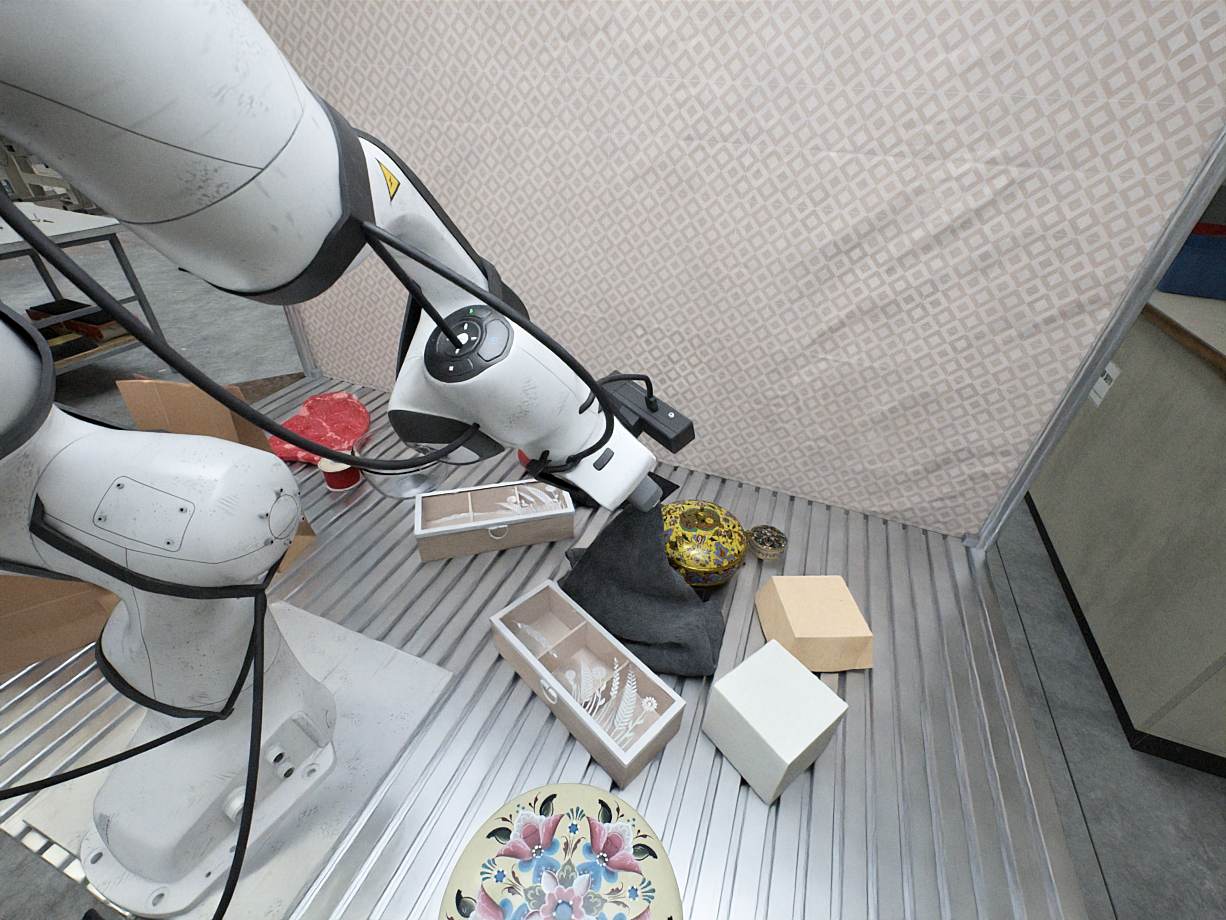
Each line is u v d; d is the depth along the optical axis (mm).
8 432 270
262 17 870
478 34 766
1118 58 556
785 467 957
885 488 908
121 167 209
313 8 832
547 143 811
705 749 598
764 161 720
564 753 599
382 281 1068
